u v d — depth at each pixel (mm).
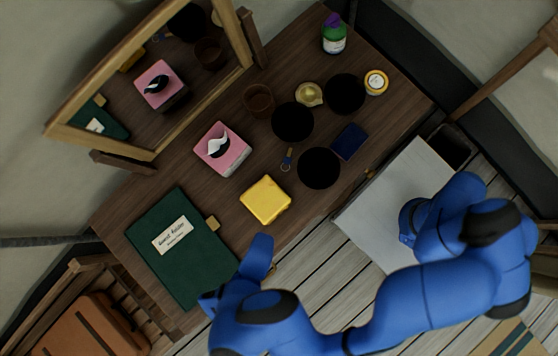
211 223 1246
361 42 1270
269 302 708
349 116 1255
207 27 851
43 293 1652
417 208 1170
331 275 1959
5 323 1484
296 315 698
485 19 1085
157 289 1265
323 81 1271
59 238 1286
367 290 1939
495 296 577
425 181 1327
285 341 697
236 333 693
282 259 1986
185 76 973
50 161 982
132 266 1278
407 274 627
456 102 1703
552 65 970
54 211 1224
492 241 607
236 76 1220
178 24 752
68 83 820
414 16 1421
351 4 1630
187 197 1275
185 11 731
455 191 951
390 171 1340
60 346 1424
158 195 1288
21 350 1595
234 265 1230
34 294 1569
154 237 1257
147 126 1036
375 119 1248
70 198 1239
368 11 1692
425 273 610
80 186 1223
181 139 1295
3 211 980
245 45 1072
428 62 1616
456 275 585
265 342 687
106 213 1299
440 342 1884
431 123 1973
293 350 708
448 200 954
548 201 1609
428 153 1333
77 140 782
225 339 686
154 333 1547
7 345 1431
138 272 1275
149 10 844
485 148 1809
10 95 684
